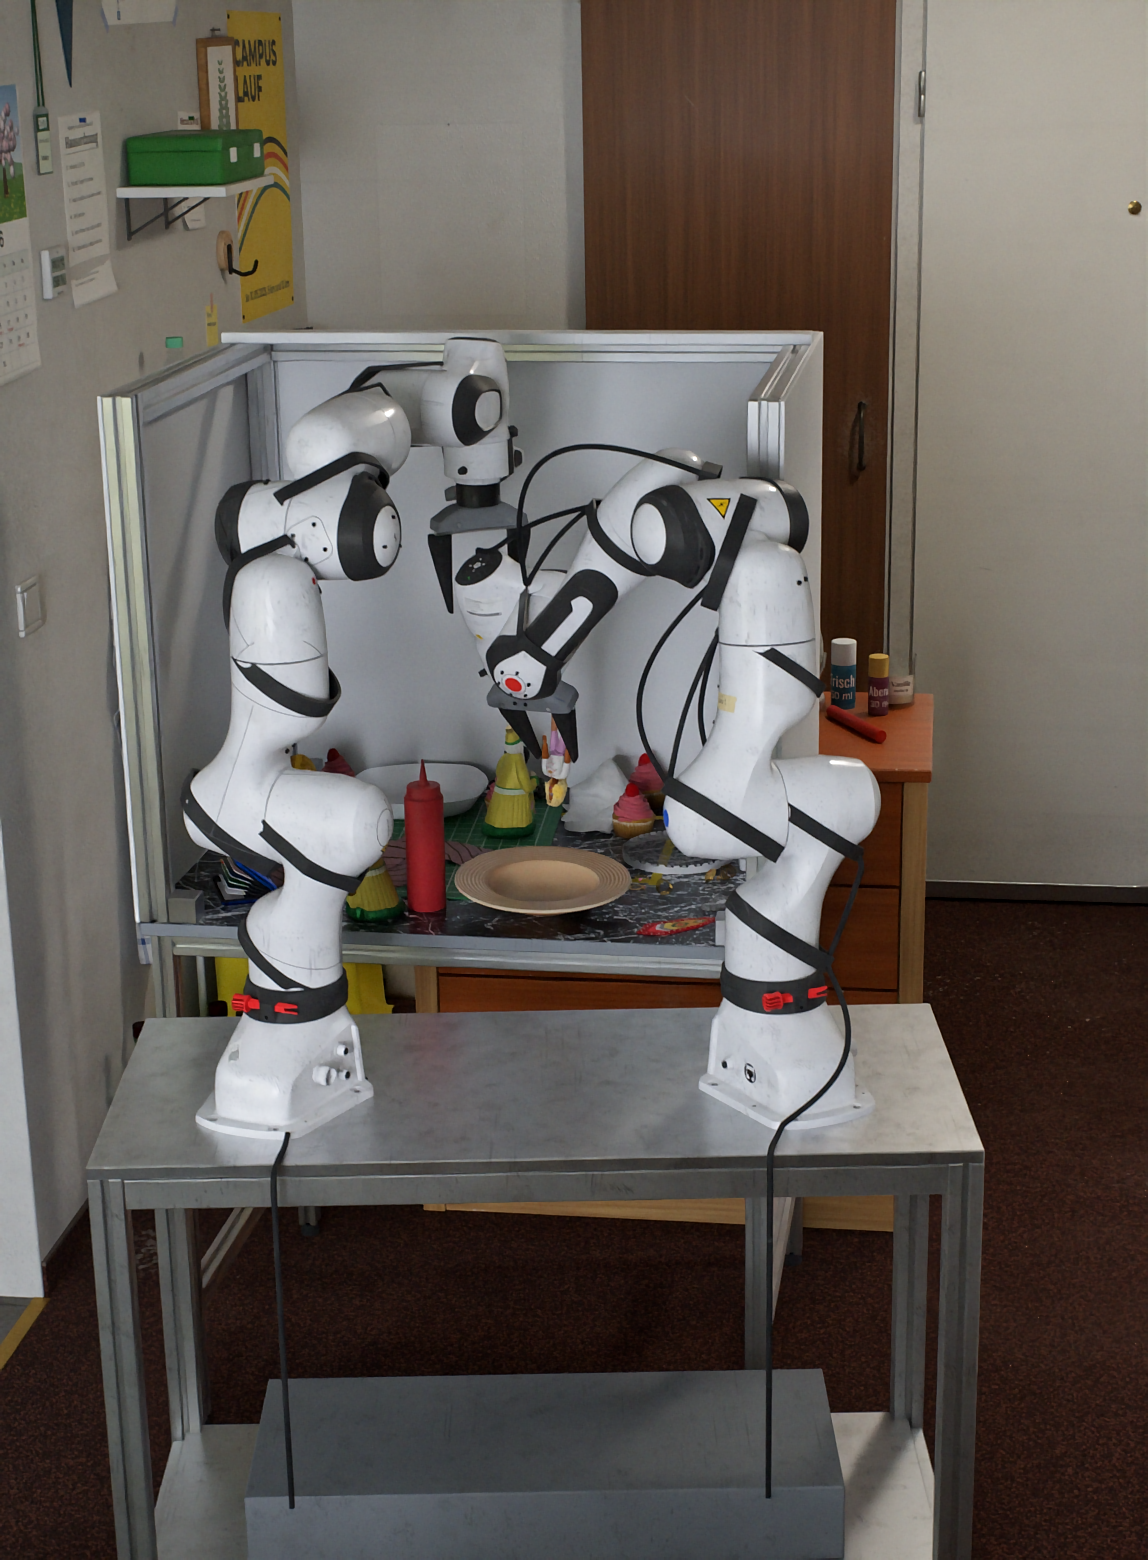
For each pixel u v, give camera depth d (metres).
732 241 5.335
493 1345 3.856
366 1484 3.047
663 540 2.843
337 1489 3.038
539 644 3.129
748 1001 2.925
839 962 4.056
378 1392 3.249
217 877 3.535
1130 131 5.169
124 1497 2.932
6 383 3.747
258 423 3.813
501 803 3.688
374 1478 3.059
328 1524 3.035
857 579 5.512
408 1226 4.238
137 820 3.349
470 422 3.165
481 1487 3.036
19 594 3.825
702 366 3.713
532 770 3.944
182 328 4.639
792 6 5.178
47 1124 4.027
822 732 4.139
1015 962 5.344
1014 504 5.428
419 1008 4.182
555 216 5.411
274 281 5.262
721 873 3.521
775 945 2.901
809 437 3.463
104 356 4.209
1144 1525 3.372
